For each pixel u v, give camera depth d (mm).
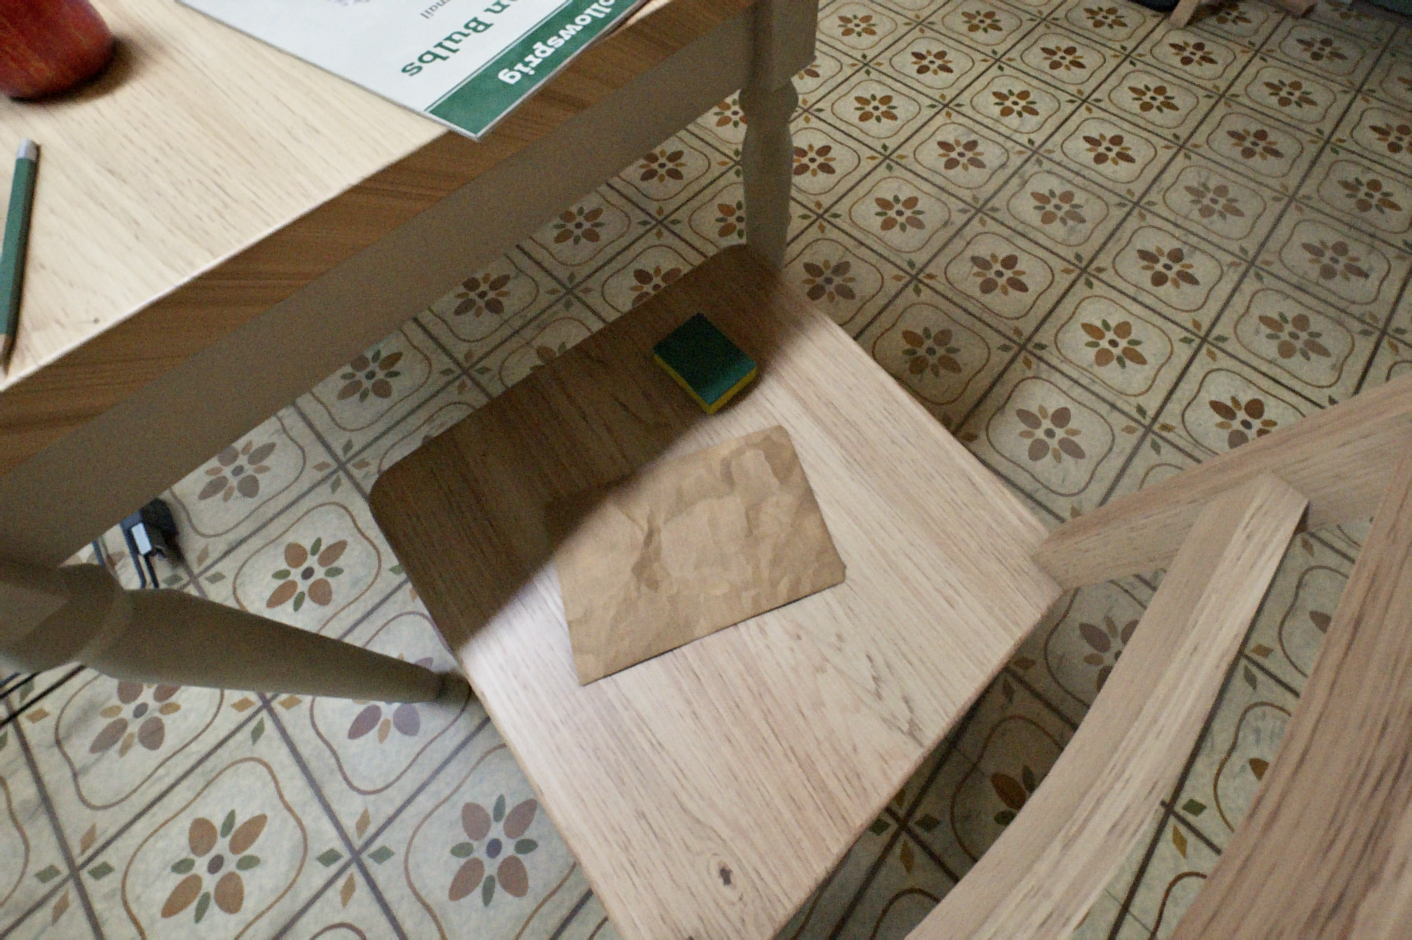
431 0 420
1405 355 1136
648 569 509
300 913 742
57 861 768
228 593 931
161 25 415
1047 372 1121
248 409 411
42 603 358
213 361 376
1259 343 1151
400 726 841
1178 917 736
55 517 359
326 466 1035
